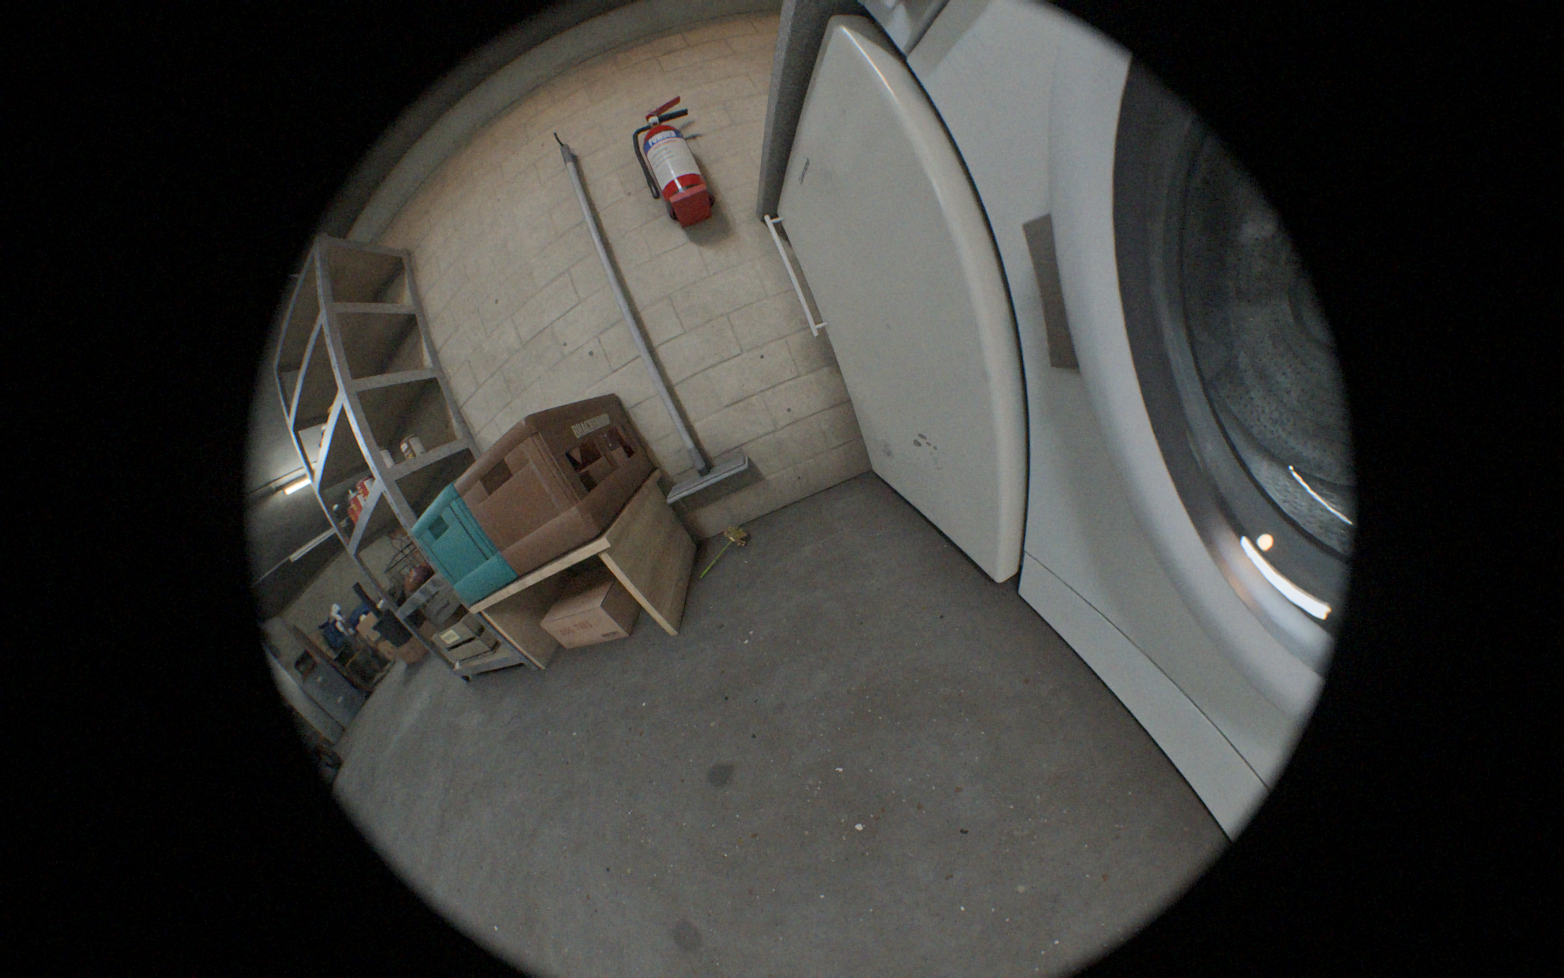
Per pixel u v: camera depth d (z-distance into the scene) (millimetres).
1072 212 76
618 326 653
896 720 317
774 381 806
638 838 215
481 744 364
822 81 134
